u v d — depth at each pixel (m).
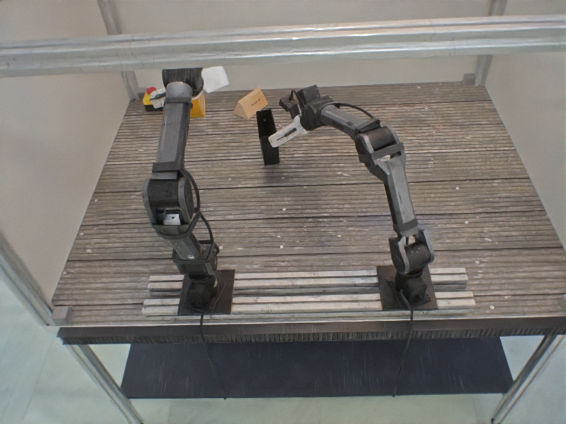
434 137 1.726
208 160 1.709
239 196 1.577
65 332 1.270
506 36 0.682
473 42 0.699
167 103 1.000
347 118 1.216
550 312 1.227
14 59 0.715
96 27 1.688
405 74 1.942
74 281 1.379
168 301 1.268
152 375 1.798
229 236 1.463
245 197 1.572
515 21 0.691
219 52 0.715
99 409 1.955
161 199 0.924
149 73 1.949
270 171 1.651
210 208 1.547
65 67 0.724
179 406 1.947
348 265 1.364
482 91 1.903
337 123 1.234
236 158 1.708
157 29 1.813
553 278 1.296
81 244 1.474
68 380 2.048
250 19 1.783
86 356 1.435
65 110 1.453
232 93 1.990
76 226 1.502
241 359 1.822
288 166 1.663
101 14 1.732
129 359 1.847
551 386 1.914
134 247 1.454
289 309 1.232
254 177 1.635
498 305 1.250
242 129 1.820
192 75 1.021
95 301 1.329
